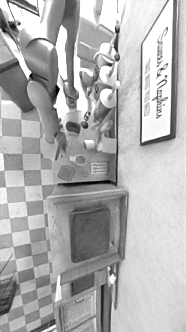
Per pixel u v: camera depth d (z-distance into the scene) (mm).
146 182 410
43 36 144
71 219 467
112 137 712
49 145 308
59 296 834
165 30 280
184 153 261
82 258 511
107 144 579
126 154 561
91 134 710
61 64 593
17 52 1152
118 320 664
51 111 237
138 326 446
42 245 1489
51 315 1648
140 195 447
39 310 1558
